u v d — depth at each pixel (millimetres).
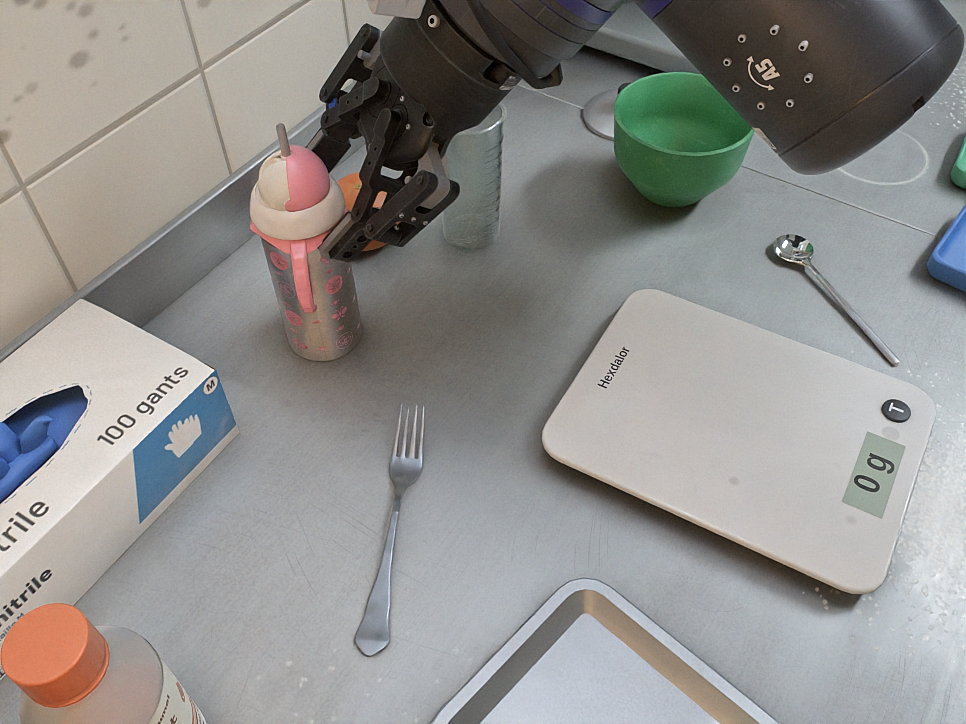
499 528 556
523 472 582
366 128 541
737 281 690
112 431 525
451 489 575
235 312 677
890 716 480
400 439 600
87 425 528
